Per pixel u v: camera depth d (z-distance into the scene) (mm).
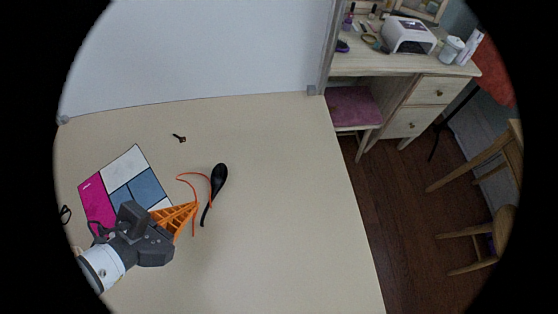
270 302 423
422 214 1247
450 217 1242
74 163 554
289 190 551
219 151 600
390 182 1349
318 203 538
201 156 589
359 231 507
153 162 572
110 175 544
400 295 1019
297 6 482
